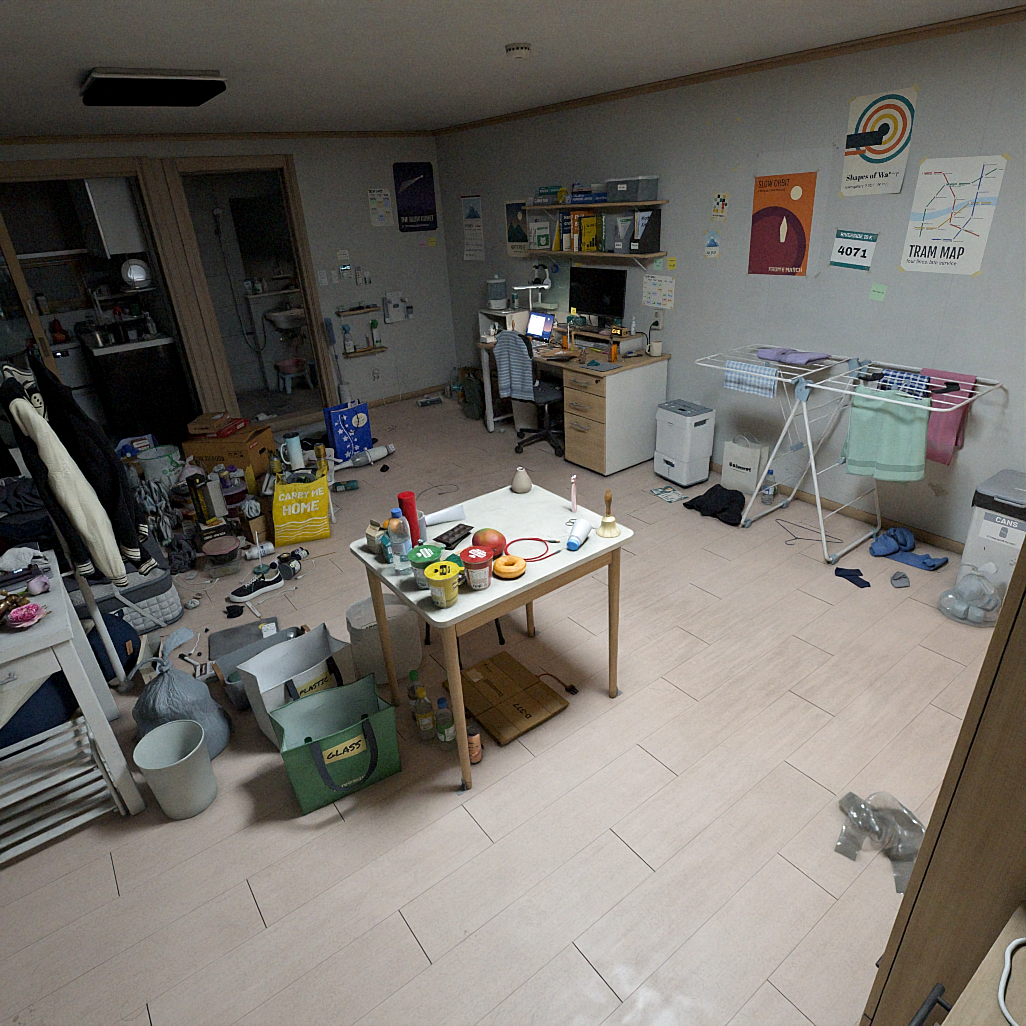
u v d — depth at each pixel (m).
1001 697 0.880
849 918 1.707
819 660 2.623
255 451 4.733
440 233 6.068
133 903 1.867
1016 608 0.832
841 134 3.109
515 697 2.498
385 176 5.595
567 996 1.584
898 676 2.511
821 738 2.260
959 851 1.002
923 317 3.073
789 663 2.618
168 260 4.828
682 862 1.881
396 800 2.138
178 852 2.010
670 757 2.228
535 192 4.705
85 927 1.810
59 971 1.705
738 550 3.434
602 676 2.619
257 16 1.956
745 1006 1.540
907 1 2.280
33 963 1.727
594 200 4.253
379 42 2.391
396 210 5.749
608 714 2.429
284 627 3.059
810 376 3.623
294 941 1.744
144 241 5.047
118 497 2.313
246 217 6.510
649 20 2.335
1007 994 0.817
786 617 2.891
